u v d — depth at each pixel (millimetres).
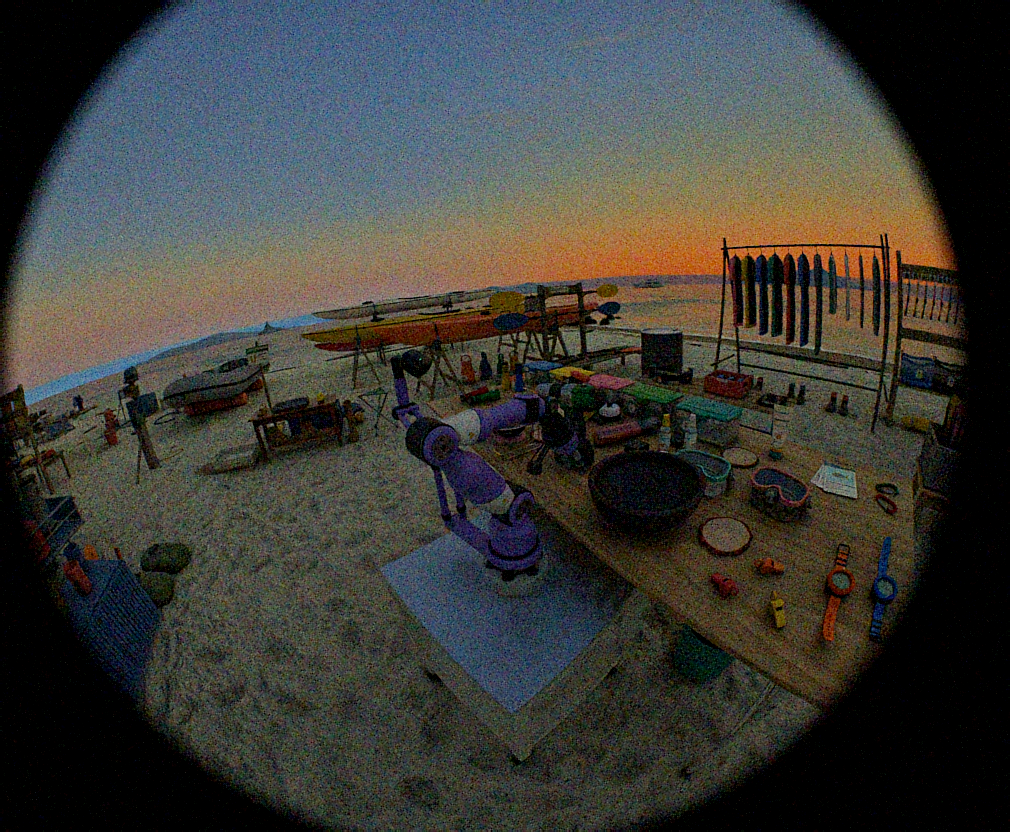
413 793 344
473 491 491
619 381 1233
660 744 402
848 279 1506
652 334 2930
